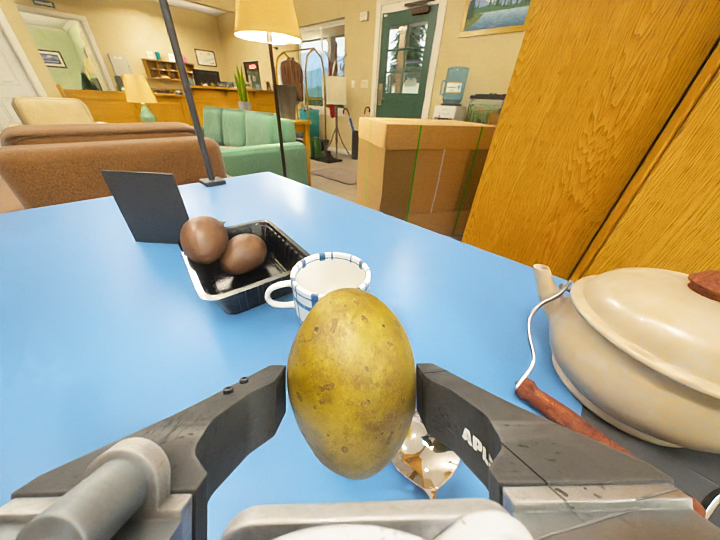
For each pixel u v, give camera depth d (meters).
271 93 5.747
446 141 1.709
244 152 1.964
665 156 0.349
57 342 0.279
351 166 4.306
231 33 6.205
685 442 0.184
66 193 0.754
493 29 2.965
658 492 0.057
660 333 0.182
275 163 2.177
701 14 0.379
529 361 0.283
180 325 0.306
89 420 0.215
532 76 0.529
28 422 0.212
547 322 0.336
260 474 0.189
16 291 0.346
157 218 0.441
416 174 1.787
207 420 0.085
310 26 4.731
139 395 0.234
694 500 0.168
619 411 0.204
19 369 0.251
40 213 0.560
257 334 0.300
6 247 0.438
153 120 3.137
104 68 5.346
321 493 0.181
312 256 0.305
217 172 1.038
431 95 3.699
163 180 0.403
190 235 0.326
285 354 0.278
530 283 0.409
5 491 0.175
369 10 3.830
